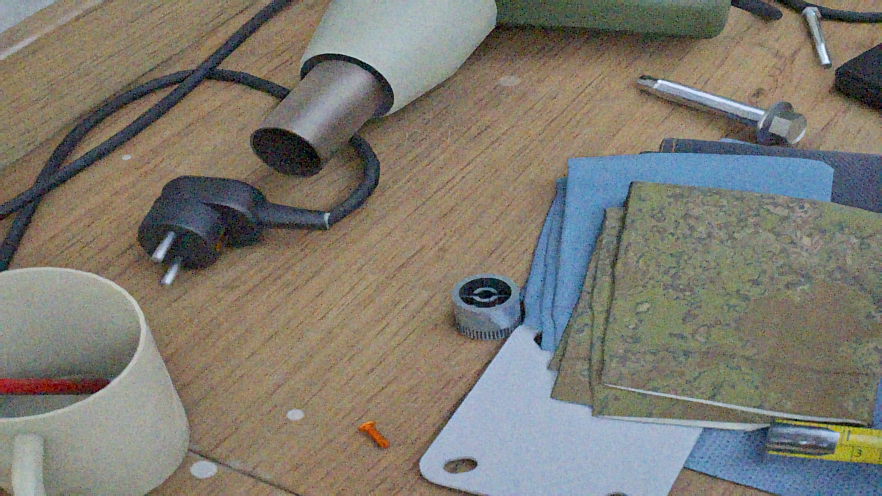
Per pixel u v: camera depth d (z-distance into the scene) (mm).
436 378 464
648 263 484
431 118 633
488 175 586
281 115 558
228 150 616
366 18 606
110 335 447
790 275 467
